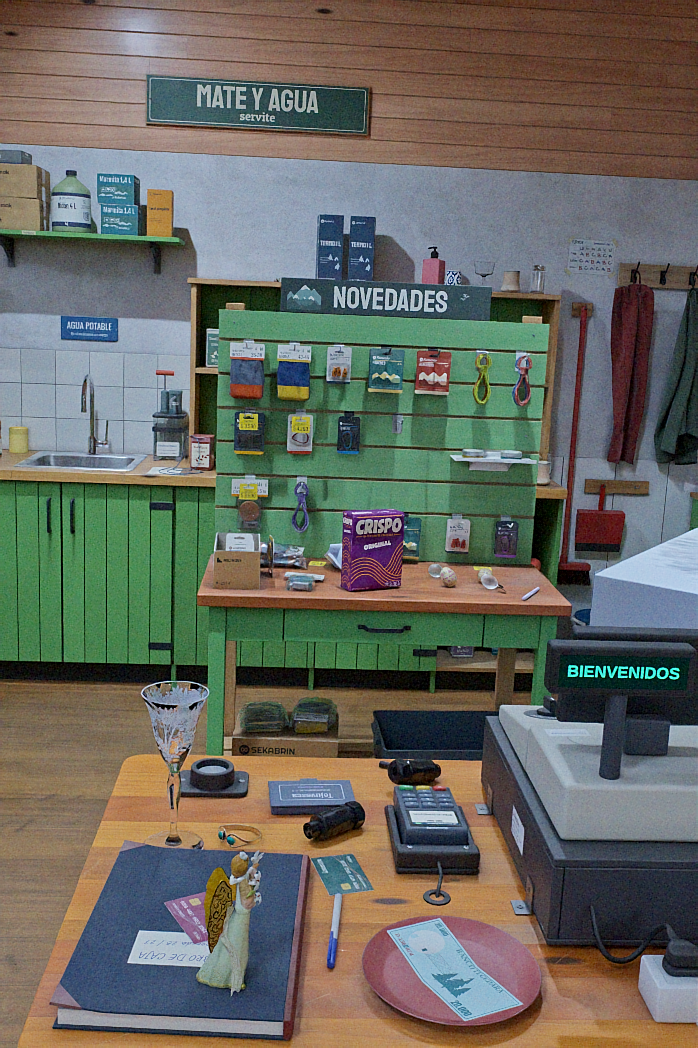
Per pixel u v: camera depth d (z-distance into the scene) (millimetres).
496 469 3182
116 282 4589
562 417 4808
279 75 4459
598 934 1077
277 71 4455
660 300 4727
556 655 1094
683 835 1129
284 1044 948
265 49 4436
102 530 4214
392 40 4455
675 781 1132
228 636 2802
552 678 1099
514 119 4543
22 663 4376
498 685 3340
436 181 4576
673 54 4525
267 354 3082
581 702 1204
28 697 4192
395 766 1456
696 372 4652
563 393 4786
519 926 1151
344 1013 994
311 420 3109
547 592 2921
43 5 4358
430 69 4485
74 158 4481
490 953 1094
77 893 1177
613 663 1098
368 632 2818
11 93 4418
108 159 4489
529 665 4491
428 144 4545
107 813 1366
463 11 4447
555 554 4351
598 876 1095
